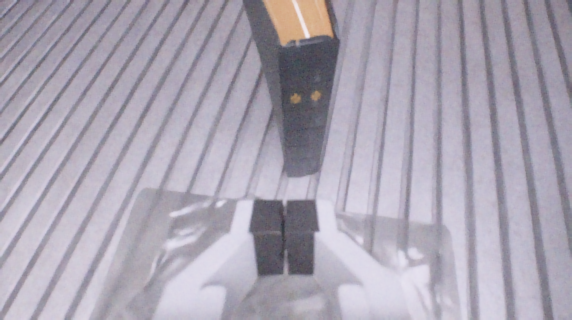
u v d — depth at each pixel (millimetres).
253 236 80
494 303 255
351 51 398
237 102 366
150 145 343
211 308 59
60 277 278
